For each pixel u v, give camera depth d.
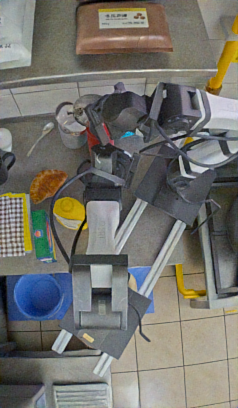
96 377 1.167
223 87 1.053
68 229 1.067
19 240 1.049
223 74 0.879
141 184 1.068
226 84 1.037
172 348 1.772
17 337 1.779
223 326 1.803
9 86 0.529
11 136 1.090
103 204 0.711
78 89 1.029
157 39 0.495
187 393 1.703
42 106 1.098
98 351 1.619
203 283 1.867
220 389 1.707
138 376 1.732
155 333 1.795
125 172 0.885
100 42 0.495
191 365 1.747
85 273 0.561
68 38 0.541
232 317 1.815
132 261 1.042
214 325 1.805
